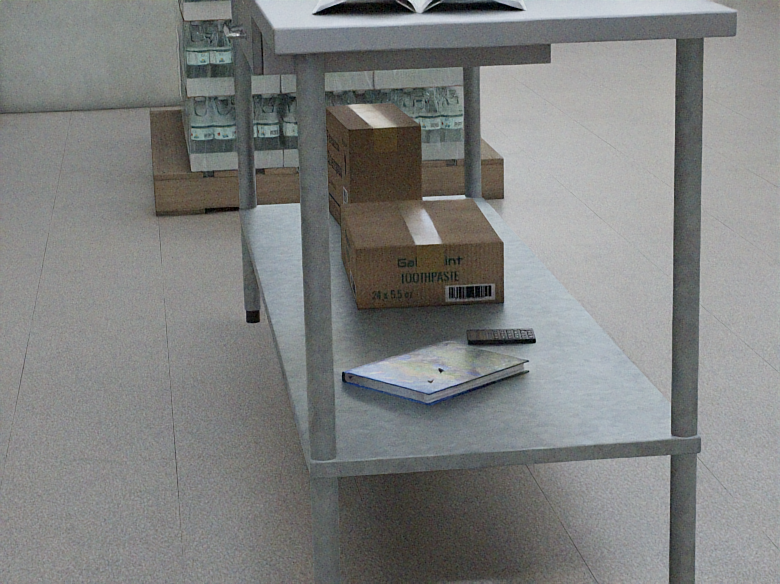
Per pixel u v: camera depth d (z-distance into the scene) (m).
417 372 2.967
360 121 4.001
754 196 5.612
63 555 3.036
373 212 3.681
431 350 3.084
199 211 5.558
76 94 7.517
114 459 3.479
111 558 3.019
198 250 5.104
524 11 2.572
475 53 3.205
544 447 2.674
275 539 3.080
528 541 3.046
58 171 6.273
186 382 3.934
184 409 3.758
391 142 3.927
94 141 6.824
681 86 2.582
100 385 3.928
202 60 5.479
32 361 4.112
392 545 3.043
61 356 4.144
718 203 5.528
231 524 3.150
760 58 8.533
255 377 3.957
